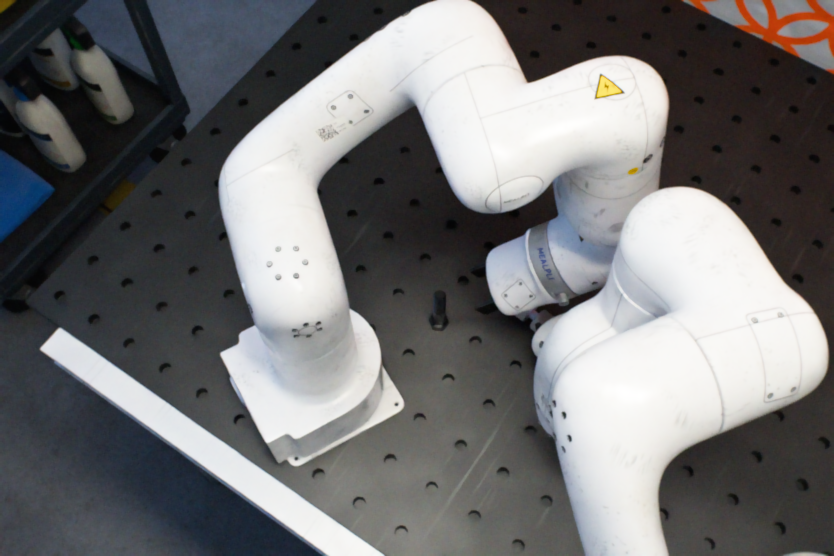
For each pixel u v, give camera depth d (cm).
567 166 64.1
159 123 181.5
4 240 173.3
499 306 89.4
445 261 102.4
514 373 96.7
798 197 106.1
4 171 177.8
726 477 92.0
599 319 69.7
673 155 108.6
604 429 53.0
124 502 169.2
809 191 106.5
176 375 96.4
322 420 86.6
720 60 114.7
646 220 60.4
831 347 98.1
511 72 64.8
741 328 54.5
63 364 97.2
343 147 75.6
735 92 112.6
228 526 167.4
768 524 90.0
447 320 98.4
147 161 201.2
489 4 118.5
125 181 199.0
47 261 190.5
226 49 214.7
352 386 88.0
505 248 90.2
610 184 68.1
